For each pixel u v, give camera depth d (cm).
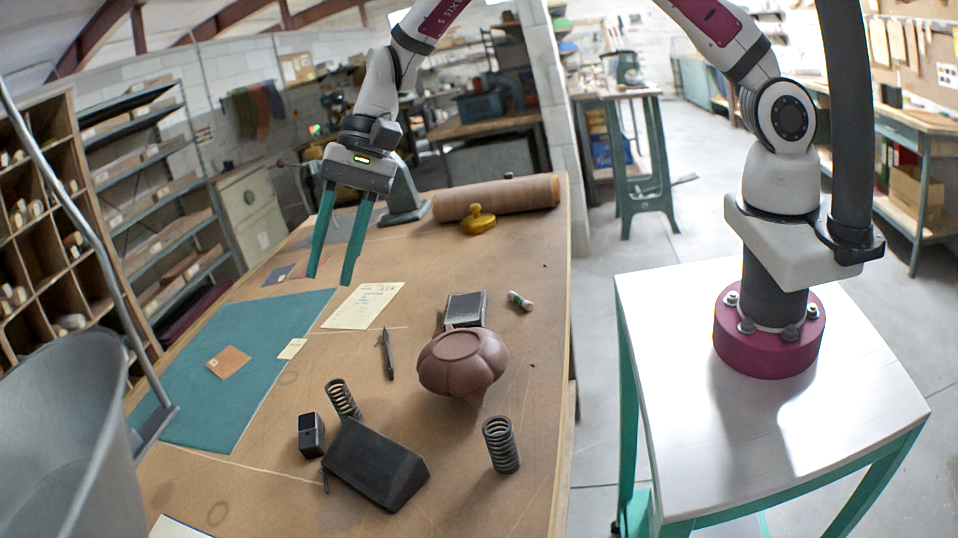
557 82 218.6
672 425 41.6
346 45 549.9
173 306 267.0
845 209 27.9
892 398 28.9
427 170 560.0
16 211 106.3
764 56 31.1
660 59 729.9
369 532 36.6
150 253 212.5
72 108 133.8
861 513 32.8
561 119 227.8
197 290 285.6
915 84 140.5
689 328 54.7
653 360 51.5
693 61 561.2
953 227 118.7
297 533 37.0
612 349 183.1
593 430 146.5
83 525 6.1
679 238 253.9
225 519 38.9
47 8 140.7
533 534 33.4
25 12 120.0
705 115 557.2
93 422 16.4
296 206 433.3
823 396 35.4
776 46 364.4
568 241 85.2
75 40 224.3
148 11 286.6
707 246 236.8
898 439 25.8
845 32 20.2
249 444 51.0
